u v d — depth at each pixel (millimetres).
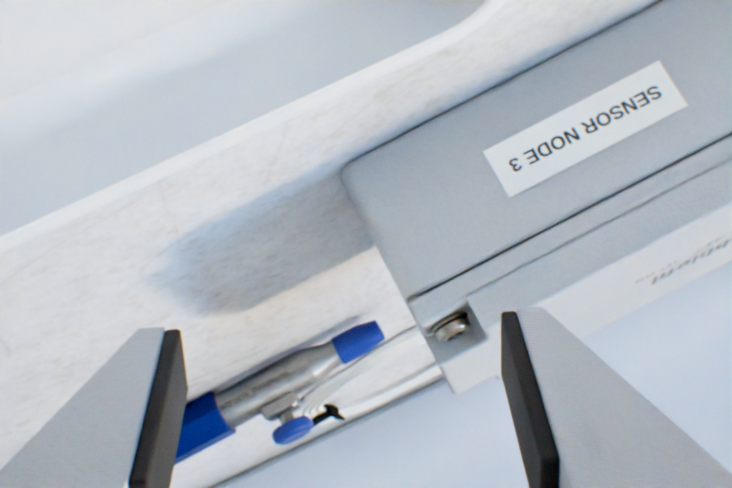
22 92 209
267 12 217
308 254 364
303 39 218
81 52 206
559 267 296
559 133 305
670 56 307
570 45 312
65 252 282
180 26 212
